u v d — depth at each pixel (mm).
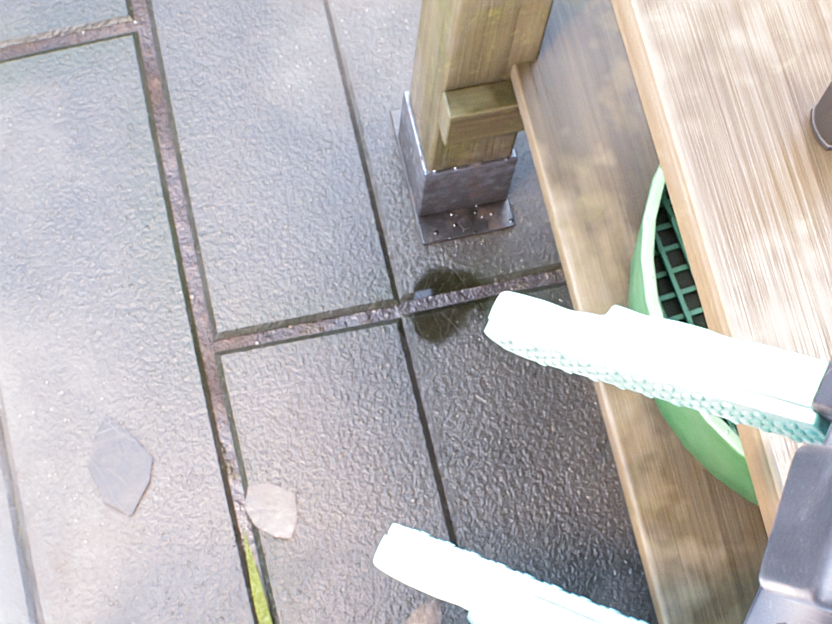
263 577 1393
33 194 1457
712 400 388
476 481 1433
